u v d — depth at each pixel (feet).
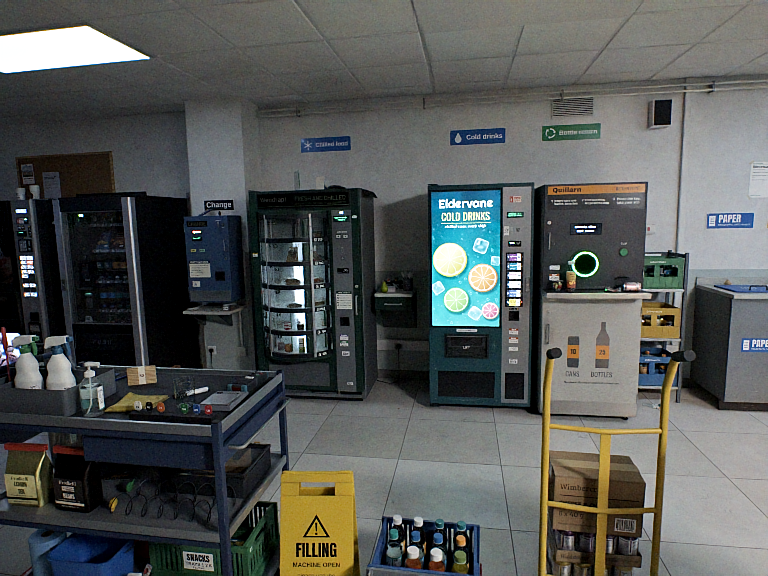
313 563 5.939
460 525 6.156
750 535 7.614
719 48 10.851
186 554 5.872
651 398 13.514
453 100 14.344
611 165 13.845
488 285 12.346
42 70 11.321
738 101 13.079
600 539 5.305
